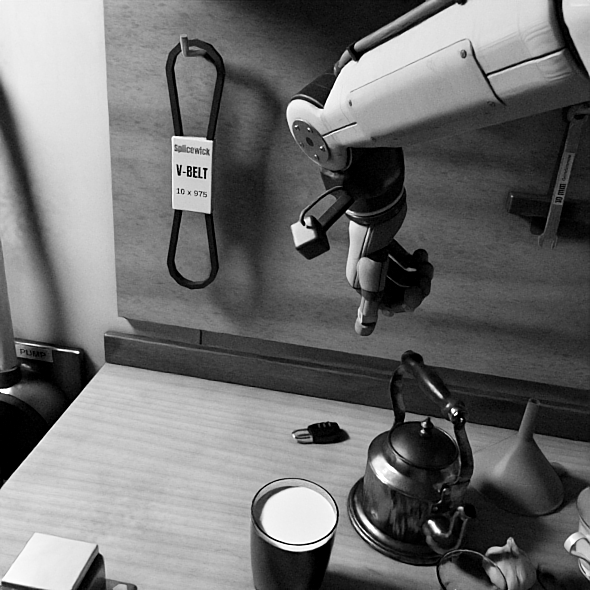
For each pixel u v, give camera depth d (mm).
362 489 689
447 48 317
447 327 811
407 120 377
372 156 508
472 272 773
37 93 781
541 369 815
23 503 666
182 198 754
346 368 874
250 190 775
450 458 635
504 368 823
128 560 612
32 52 760
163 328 902
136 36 717
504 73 295
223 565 616
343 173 503
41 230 865
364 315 621
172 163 738
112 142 777
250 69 712
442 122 358
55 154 812
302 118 473
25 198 847
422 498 614
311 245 467
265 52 702
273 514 552
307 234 468
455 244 761
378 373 870
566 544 595
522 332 797
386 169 512
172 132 759
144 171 787
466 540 665
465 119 348
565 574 641
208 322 868
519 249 751
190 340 903
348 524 678
